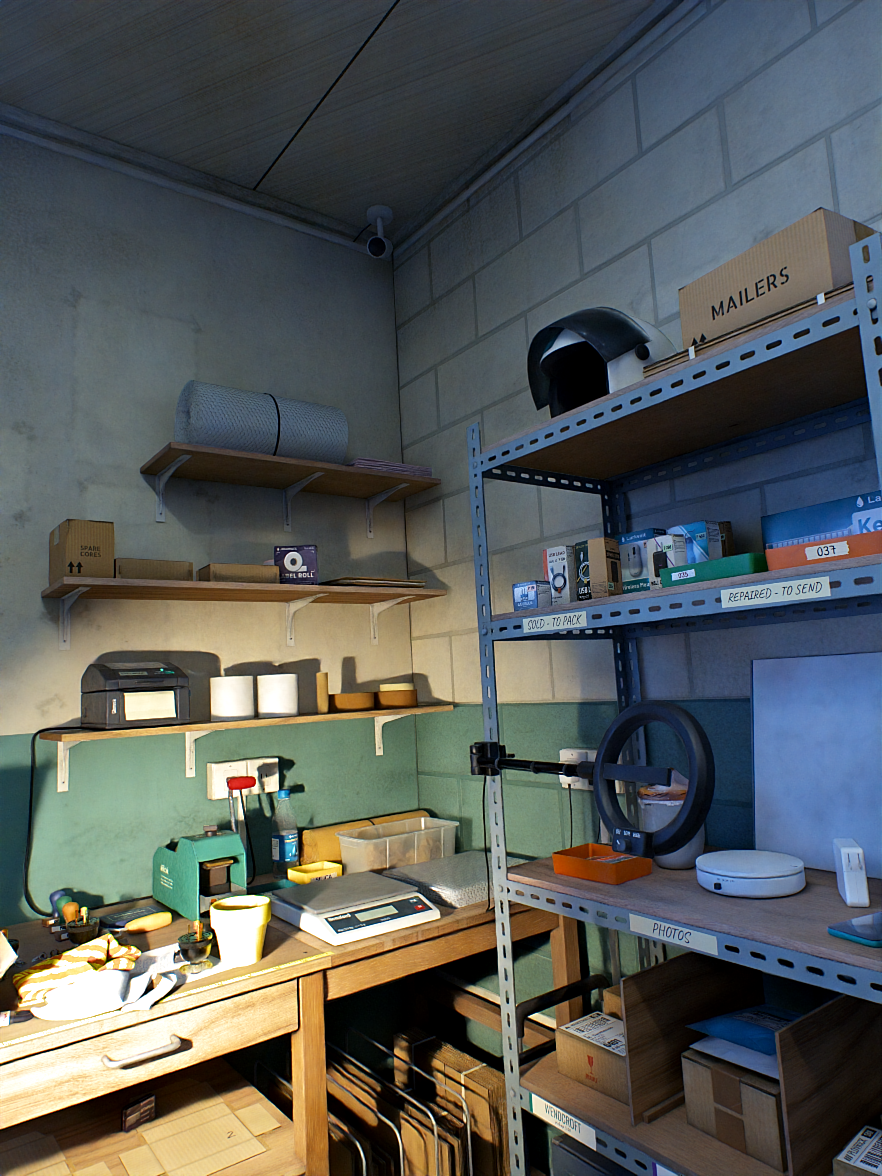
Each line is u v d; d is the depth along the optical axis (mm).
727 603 1064
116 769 1859
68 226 1967
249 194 2264
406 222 2475
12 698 1751
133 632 1925
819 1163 1028
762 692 1448
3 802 1713
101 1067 1166
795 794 1361
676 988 1290
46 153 1960
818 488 1401
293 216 2354
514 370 2071
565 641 1886
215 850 1639
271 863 2052
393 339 2532
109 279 2010
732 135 1568
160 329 2073
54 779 1778
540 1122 1897
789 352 1095
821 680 1364
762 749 1427
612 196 1817
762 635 1477
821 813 1320
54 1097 1126
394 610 2390
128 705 1665
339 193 2316
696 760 983
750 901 1149
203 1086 1609
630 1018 1219
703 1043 1200
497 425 2117
